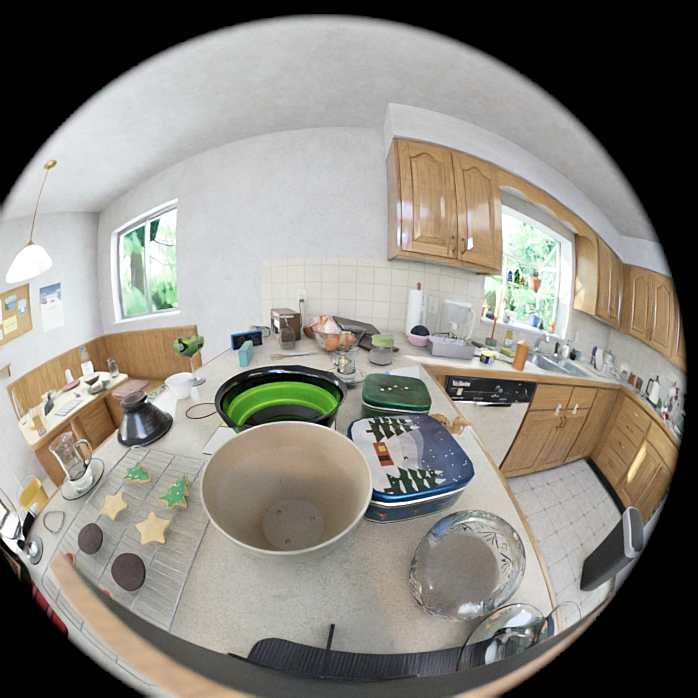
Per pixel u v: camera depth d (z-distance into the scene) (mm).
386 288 1323
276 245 1283
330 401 466
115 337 1677
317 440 298
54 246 704
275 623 135
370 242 1220
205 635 100
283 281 1372
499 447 1016
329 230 1215
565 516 712
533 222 930
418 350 1046
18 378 572
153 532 194
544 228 914
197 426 468
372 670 75
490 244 849
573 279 970
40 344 840
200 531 237
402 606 150
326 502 285
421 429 359
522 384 846
